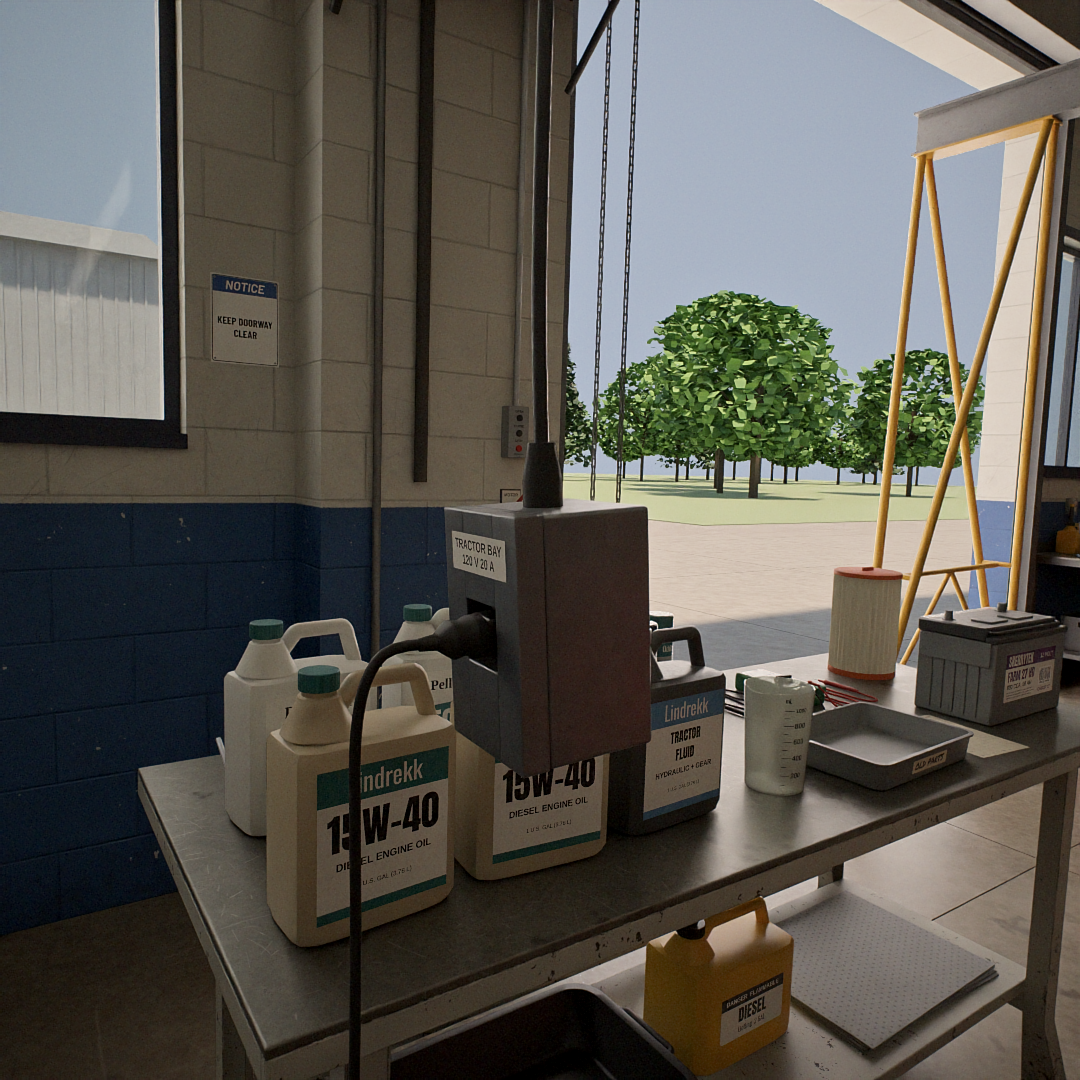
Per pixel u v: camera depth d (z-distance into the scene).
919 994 1.708
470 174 2.545
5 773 2.211
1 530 2.153
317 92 2.301
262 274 2.462
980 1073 1.836
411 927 0.880
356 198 2.350
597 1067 1.489
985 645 1.645
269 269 2.472
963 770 1.402
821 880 2.230
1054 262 4.989
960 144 3.719
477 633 0.603
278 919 0.863
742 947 1.550
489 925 0.889
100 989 2.031
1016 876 2.757
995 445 5.253
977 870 2.784
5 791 2.215
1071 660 5.831
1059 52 4.512
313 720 0.835
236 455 2.470
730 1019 1.487
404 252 2.447
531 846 0.994
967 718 1.684
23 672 2.212
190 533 2.418
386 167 2.391
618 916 0.915
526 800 0.984
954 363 4.059
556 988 1.545
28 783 2.244
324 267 2.317
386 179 2.394
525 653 0.575
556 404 2.811
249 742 1.055
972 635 1.667
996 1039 1.949
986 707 1.651
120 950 2.192
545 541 0.575
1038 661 1.736
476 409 2.637
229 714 1.100
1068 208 5.182
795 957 1.825
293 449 2.565
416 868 0.895
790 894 2.588
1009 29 4.296
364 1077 0.835
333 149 2.299
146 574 2.361
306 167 2.397
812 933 1.922
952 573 3.863
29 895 2.272
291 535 2.588
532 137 2.656
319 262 2.327
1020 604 5.212
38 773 2.255
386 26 2.351
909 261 3.793
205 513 2.436
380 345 2.396
